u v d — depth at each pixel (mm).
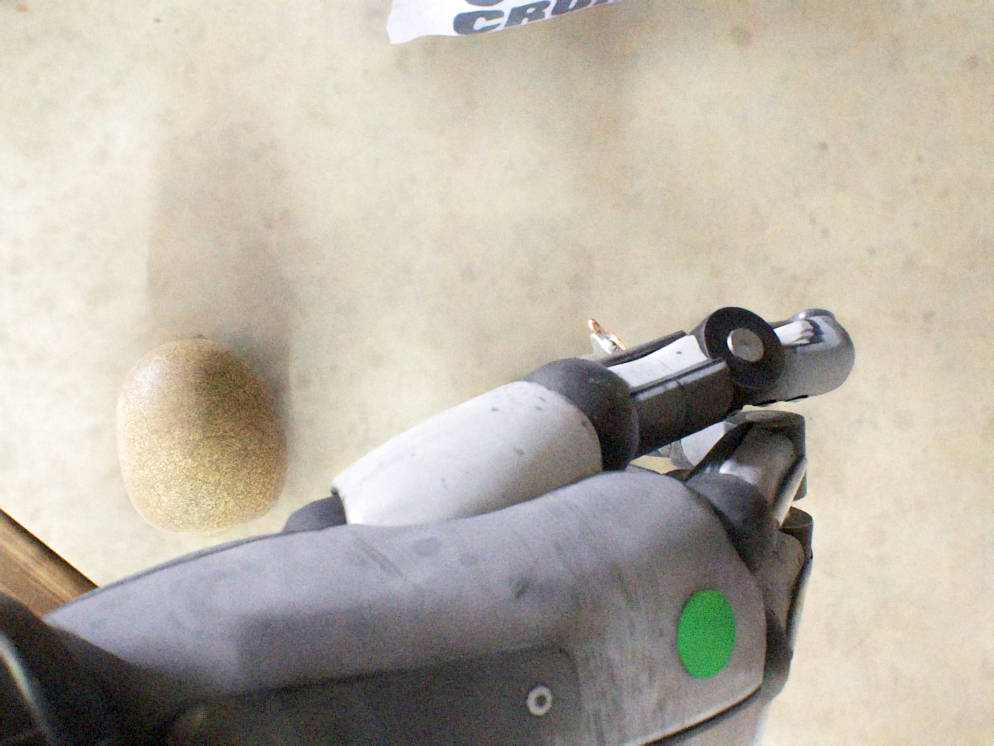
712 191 258
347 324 240
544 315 249
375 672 78
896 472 269
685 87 257
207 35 233
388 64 242
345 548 85
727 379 122
